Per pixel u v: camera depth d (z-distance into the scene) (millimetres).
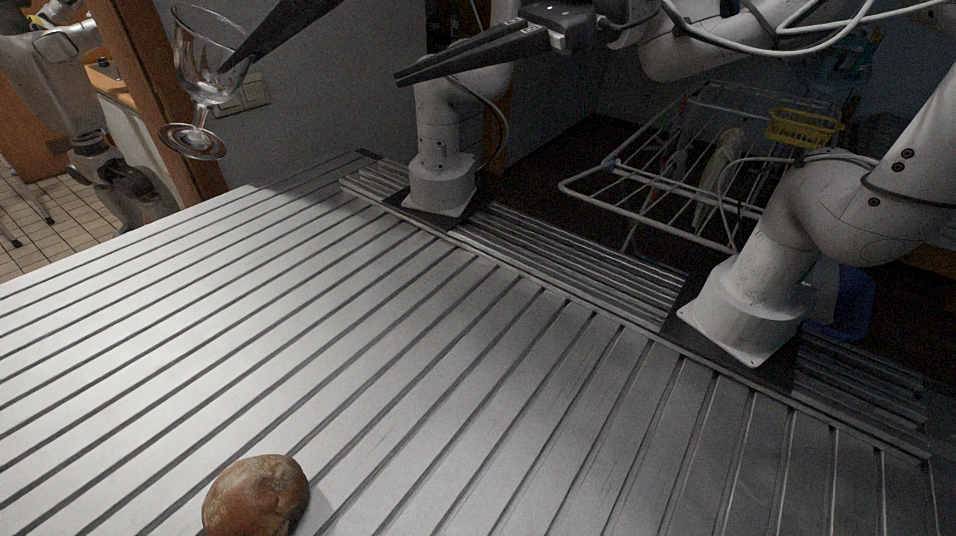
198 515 450
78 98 1264
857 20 317
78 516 445
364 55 1309
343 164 1081
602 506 472
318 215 896
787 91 2962
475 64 378
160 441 510
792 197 480
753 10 362
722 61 394
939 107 320
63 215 2418
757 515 471
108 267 746
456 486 483
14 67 1180
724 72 3124
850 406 549
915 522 472
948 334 1957
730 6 415
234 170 1129
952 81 312
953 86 312
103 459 491
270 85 1113
